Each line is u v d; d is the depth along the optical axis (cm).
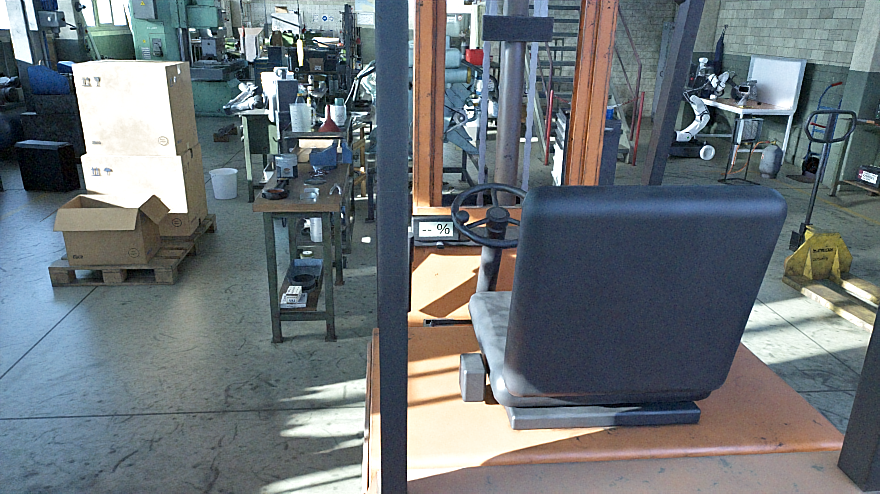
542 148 839.9
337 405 300.2
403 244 91.0
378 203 88.7
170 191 466.6
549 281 105.0
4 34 839.2
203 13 1081.6
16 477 249.1
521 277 106.2
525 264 104.3
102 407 294.3
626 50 1198.6
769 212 102.0
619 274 105.5
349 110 1133.0
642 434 126.0
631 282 106.6
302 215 332.6
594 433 125.9
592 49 215.0
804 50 821.1
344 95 1128.9
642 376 118.5
